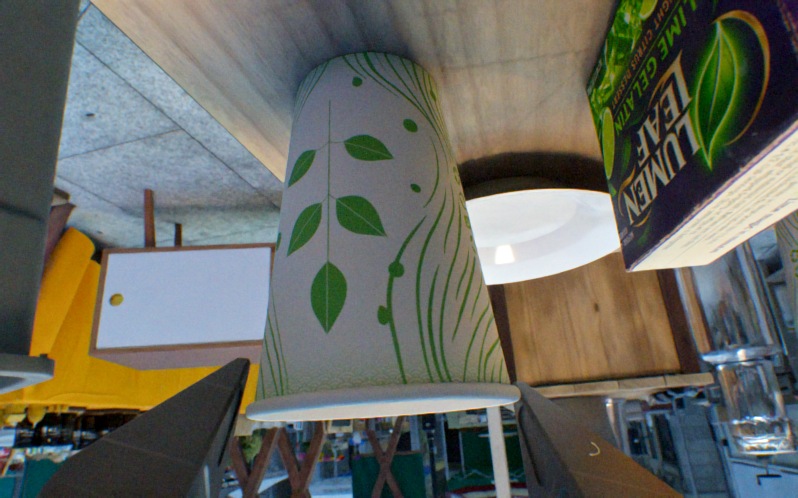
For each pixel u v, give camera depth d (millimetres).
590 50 164
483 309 136
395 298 121
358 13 144
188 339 1705
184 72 161
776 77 86
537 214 276
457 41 156
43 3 708
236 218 2211
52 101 684
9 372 540
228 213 2159
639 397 2156
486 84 177
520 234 303
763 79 89
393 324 118
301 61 160
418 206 136
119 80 1350
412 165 142
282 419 160
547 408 144
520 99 186
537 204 263
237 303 1757
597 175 248
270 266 1857
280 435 4218
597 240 286
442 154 153
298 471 4090
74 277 1954
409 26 149
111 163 1729
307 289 128
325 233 132
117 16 139
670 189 124
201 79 165
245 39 150
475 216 273
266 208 2137
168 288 1763
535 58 166
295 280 132
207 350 1714
